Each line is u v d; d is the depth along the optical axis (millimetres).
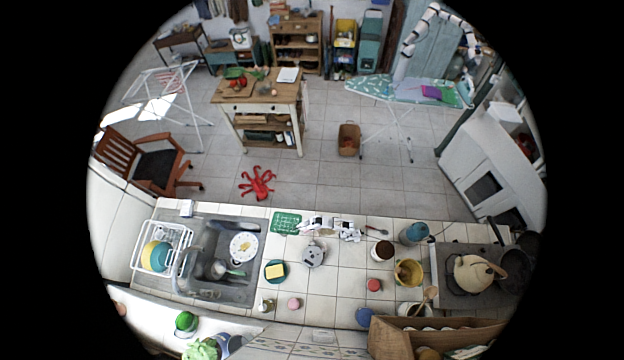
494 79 1396
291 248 1134
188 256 1131
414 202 2203
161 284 1057
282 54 2947
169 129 2801
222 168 2467
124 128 2897
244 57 2989
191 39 2678
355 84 1727
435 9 1273
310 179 2364
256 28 2835
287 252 1126
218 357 647
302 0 2434
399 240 1134
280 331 801
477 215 2053
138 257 1125
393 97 1648
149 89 3292
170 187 1926
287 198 2270
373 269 1075
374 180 2332
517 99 2522
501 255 980
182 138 2710
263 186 2343
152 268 948
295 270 1085
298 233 1166
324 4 2465
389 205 2198
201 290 986
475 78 2996
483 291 912
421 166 2394
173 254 1099
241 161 2501
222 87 1827
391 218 1190
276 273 1039
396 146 2527
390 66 2860
